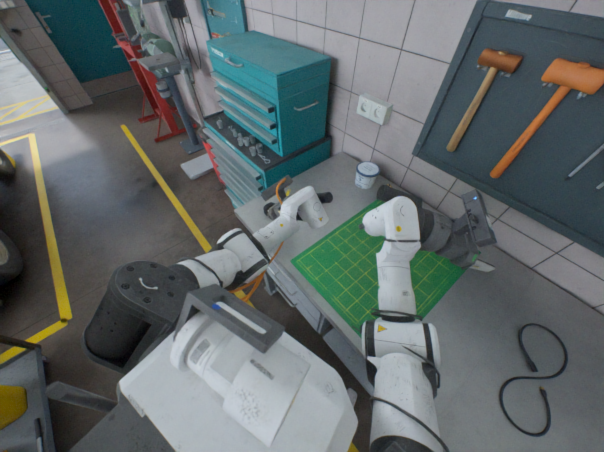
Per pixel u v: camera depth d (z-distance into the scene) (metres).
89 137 3.086
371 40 0.879
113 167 2.680
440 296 0.785
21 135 3.163
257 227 0.980
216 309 0.194
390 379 0.358
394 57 0.848
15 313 1.663
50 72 3.212
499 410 0.599
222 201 2.315
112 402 0.281
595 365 0.654
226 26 1.528
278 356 0.188
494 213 0.860
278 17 1.169
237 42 1.130
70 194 2.417
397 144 1.027
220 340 0.196
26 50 2.960
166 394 0.252
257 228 0.977
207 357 0.189
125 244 2.019
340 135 1.268
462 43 0.659
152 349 0.308
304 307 1.143
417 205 0.506
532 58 0.579
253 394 0.168
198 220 2.171
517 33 0.576
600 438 0.559
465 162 0.833
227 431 0.234
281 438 0.234
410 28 0.762
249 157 1.179
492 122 0.712
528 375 0.644
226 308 0.330
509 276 0.827
